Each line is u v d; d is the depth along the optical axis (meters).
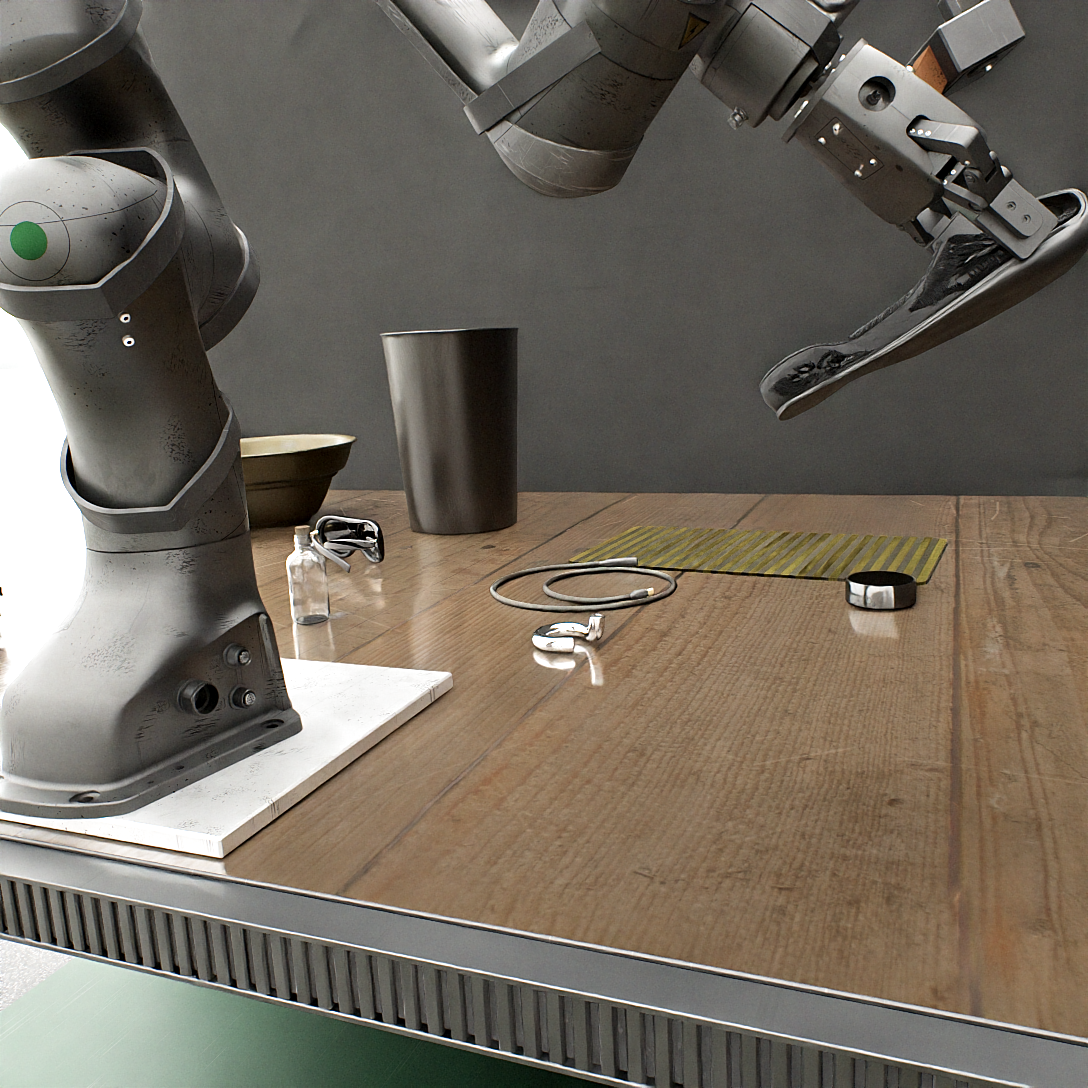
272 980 0.511
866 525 1.388
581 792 0.621
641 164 1.751
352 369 2.040
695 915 0.484
